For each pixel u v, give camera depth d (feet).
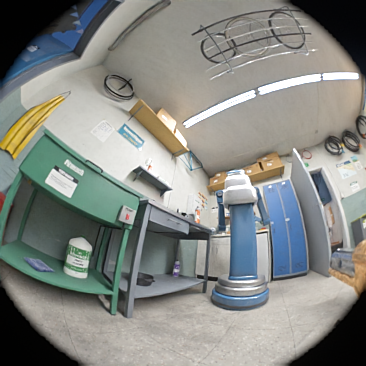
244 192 3.880
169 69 4.399
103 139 3.751
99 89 3.630
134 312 1.495
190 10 1.403
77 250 1.553
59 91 1.993
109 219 1.936
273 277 3.711
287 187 5.589
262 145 7.740
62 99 2.146
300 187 5.049
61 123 2.312
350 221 2.157
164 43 3.114
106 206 1.957
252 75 3.942
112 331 0.650
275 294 2.151
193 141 8.567
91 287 1.225
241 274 2.626
